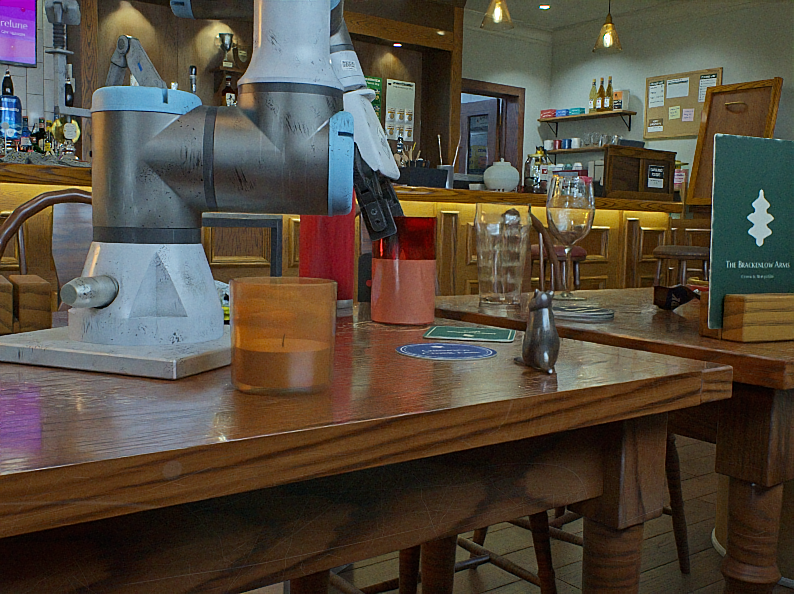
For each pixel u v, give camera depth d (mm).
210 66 6033
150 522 489
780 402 859
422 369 689
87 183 3191
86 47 5206
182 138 680
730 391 751
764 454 861
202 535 509
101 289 659
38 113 5373
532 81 8024
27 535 447
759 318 907
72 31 5336
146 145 677
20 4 5192
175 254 694
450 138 6997
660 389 688
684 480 2911
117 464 418
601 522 743
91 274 688
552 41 8098
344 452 501
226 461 455
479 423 567
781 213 959
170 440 452
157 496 432
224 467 454
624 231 5208
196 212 715
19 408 515
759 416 864
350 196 706
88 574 469
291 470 480
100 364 634
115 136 677
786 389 799
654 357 786
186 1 884
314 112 688
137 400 546
